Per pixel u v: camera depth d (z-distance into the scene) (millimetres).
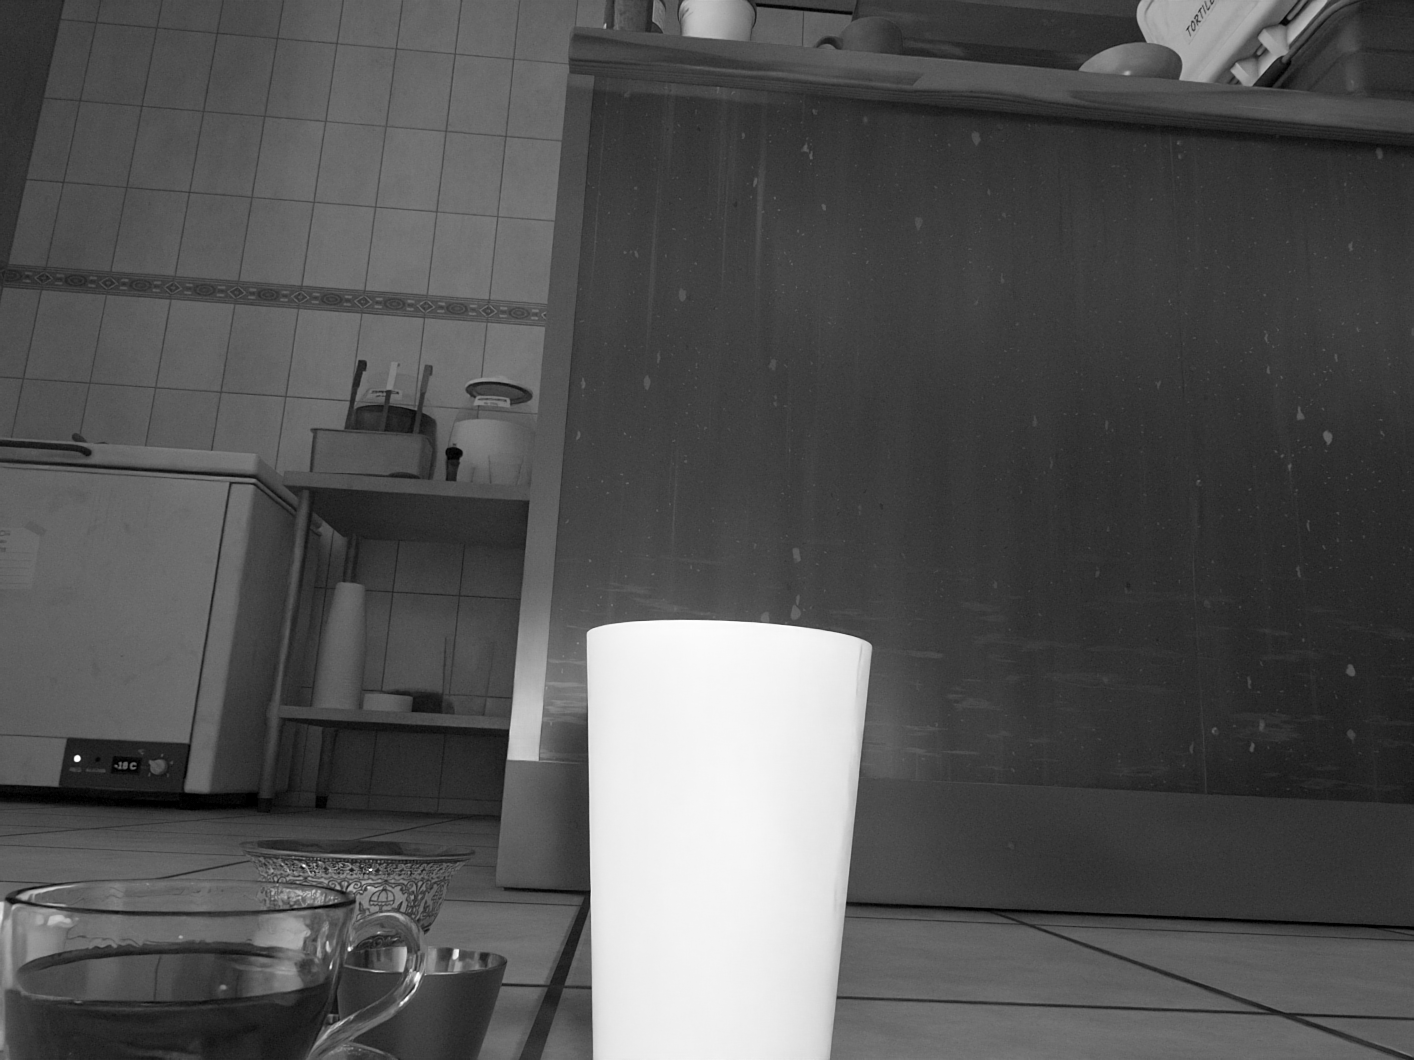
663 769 294
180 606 2609
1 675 2544
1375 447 1236
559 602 1131
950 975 683
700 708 293
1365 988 712
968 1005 585
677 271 1224
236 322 3488
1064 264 1261
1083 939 902
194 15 3725
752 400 1196
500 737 3255
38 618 2579
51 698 2540
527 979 598
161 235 3537
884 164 1274
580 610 1130
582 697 1110
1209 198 1294
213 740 2546
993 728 1133
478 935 756
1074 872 1103
